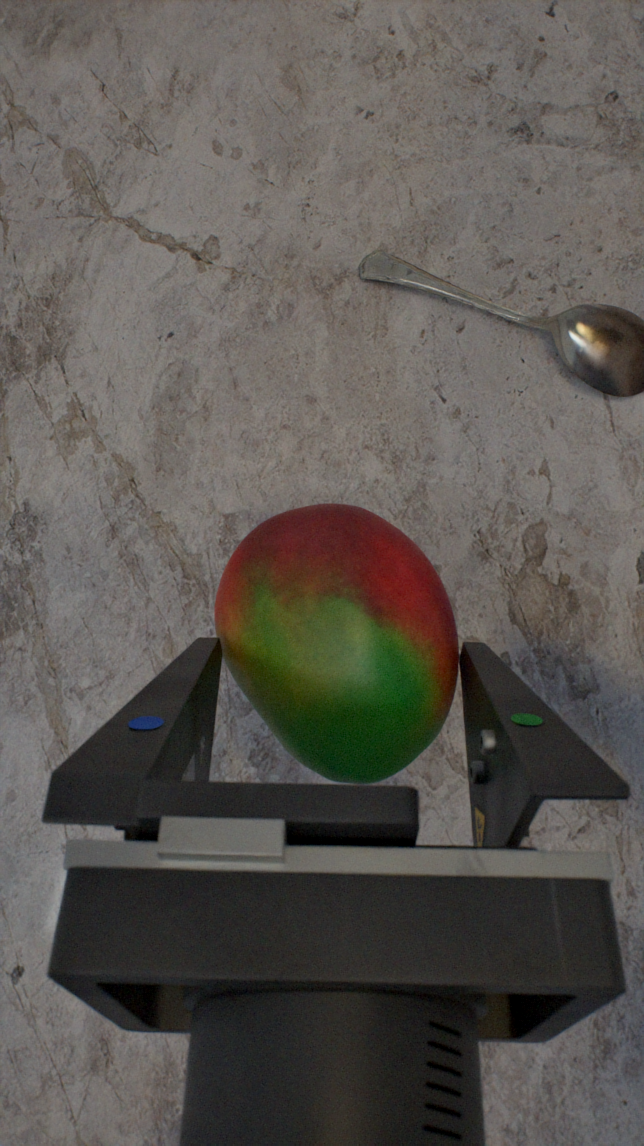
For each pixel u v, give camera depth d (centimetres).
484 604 43.6
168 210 52.1
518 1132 37.6
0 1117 40.8
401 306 48.3
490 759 20.4
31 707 45.6
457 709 42.5
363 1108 13.4
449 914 14.7
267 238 50.6
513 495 44.7
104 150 53.9
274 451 47.2
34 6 57.8
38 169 54.3
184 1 56.0
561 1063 38.1
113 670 45.5
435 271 48.5
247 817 15.3
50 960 14.4
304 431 47.3
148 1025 19.3
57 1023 41.5
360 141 51.4
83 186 53.5
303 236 50.3
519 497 44.7
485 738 19.8
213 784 15.7
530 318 46.2
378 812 15.3
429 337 47.6
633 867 39.6
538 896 14.9
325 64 53.2
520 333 46.9
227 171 52.2
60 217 53.1
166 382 49.2
